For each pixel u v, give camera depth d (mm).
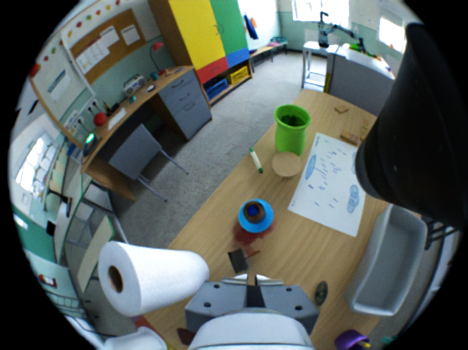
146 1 538
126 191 1256
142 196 1320
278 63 2445
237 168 439
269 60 2608
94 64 643
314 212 328
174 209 1181
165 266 175
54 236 436
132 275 111
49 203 1156
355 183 337
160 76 1187
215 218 370
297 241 301
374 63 507
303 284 241
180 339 165
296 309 70
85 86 699
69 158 3199
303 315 61
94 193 1546
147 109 1464
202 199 1187
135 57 1007
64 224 528
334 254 260
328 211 320
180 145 1592
